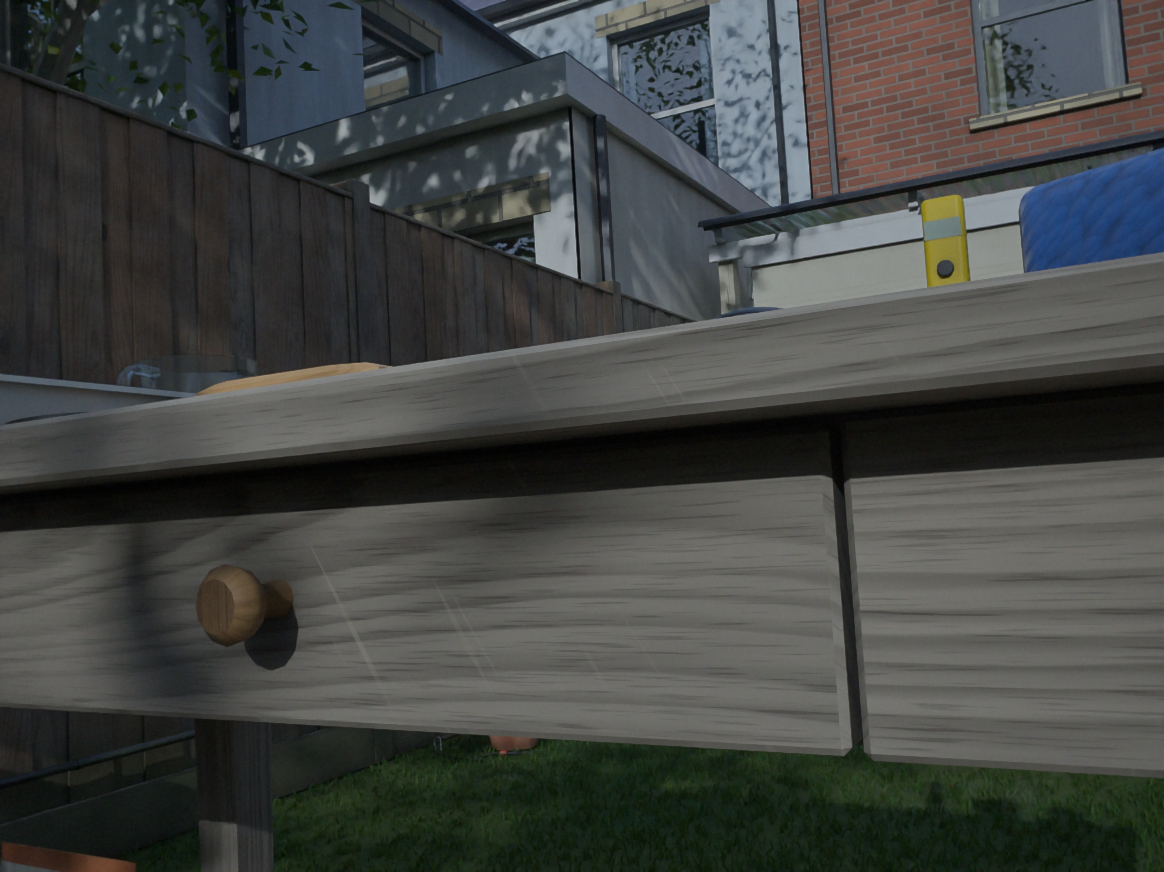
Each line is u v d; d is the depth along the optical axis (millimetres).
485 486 431
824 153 8415
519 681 419
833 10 8426
